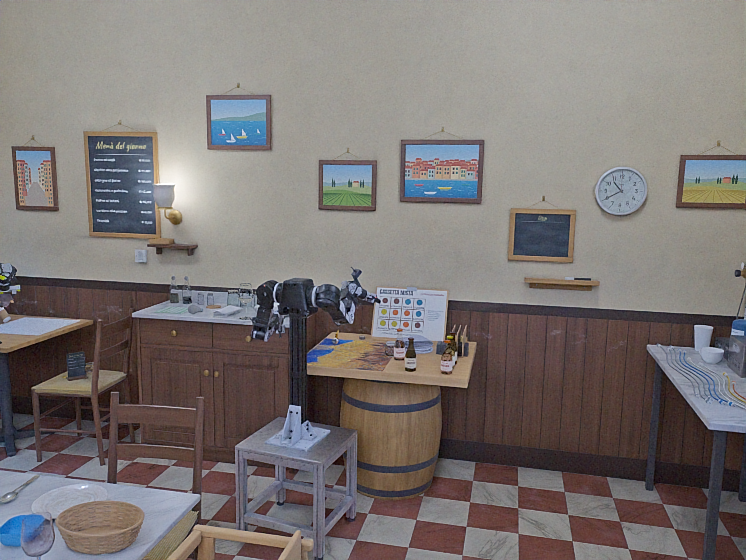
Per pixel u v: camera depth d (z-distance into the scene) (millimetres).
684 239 3497
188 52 3952
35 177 4304
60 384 3875
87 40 4085
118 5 4004
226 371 3760
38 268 4421
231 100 3925
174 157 4078
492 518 3301
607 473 3782
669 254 3525
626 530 3218
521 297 3734
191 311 3765
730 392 2778
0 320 4270
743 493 3525
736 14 3287
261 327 3090
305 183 3916
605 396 3717
